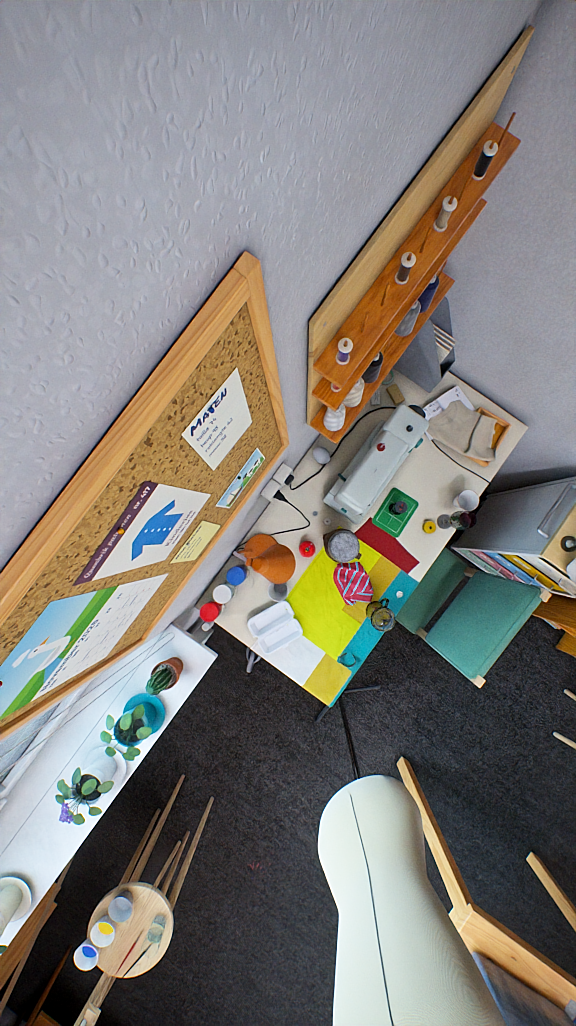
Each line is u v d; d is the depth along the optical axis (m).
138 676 1.026
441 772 1.935
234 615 1.232
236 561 1.241
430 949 0.613
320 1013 1.880
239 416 0.445
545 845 1.917
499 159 0.593
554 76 0.543
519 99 0.587
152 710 0.995
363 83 0.269
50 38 0.117
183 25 0.147
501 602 1.161
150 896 1.315
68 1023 1.878
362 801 0.962
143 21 0.135
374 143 0.338
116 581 0.437
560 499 1.223
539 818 1.924
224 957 1.893
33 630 0.332
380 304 0.582
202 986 1.886
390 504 1.246
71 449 0.244
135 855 1.638
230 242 0.252
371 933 0.669
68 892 1.908
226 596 1.128
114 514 0.329
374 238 0.473
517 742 1.942
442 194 0.591
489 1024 0.528
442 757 1.939
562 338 0.907
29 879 1.001
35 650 0.362
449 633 1.282
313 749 1.941
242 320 0.310
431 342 1.032
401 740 1.943
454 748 1.941
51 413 0.211
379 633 1.226
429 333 1.005
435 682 1.957
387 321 0.581
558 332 0.900
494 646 1.074
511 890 1.907
